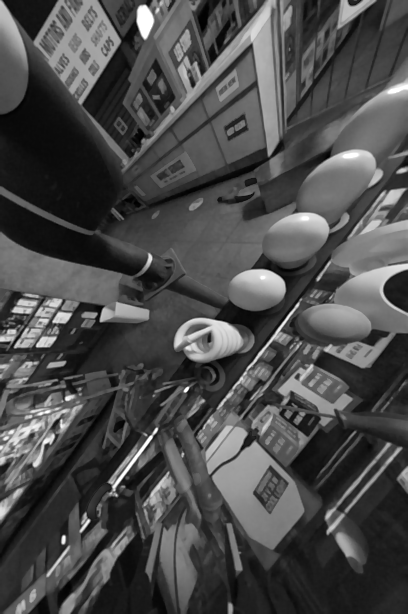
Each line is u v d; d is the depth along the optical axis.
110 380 1.874
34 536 1.653
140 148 2.453
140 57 1.681
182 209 2.696
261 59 1.086
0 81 0.114
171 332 1.615
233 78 1.186
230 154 1.773
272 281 0.115
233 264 1.466
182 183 2.580
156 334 1.755
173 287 0.596
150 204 3.865
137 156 2.374
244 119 1.406
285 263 0.149
